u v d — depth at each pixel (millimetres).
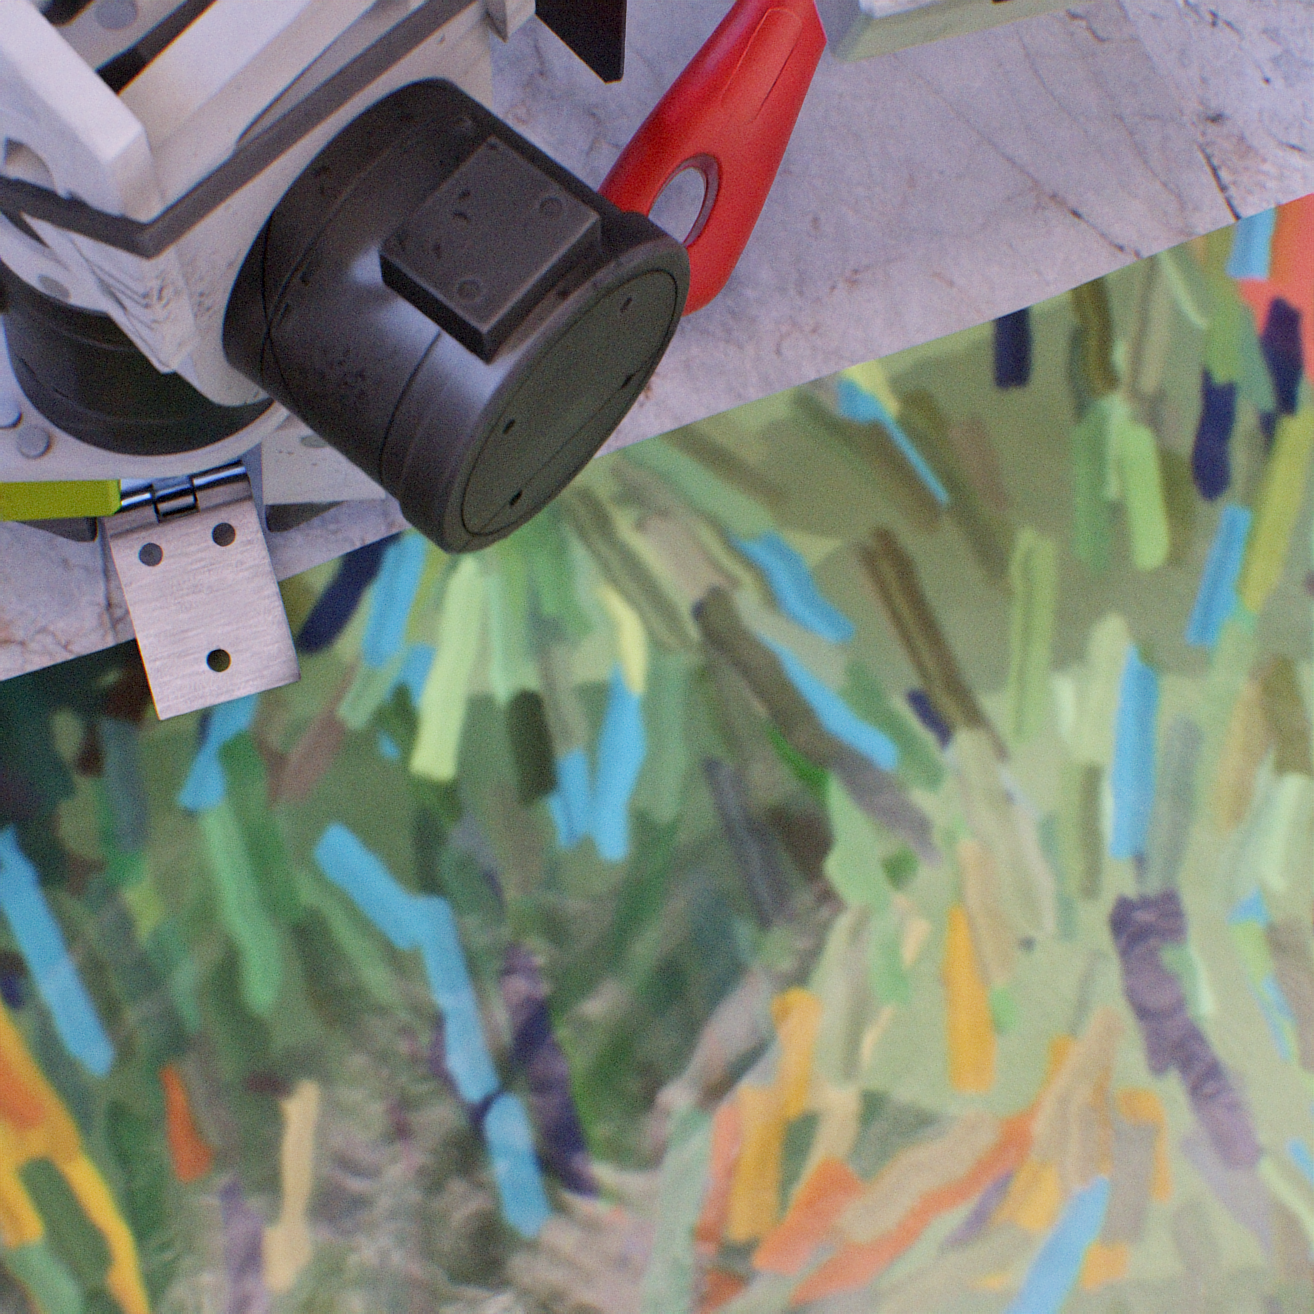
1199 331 700
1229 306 703
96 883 652
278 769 661
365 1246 632
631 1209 637
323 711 665
